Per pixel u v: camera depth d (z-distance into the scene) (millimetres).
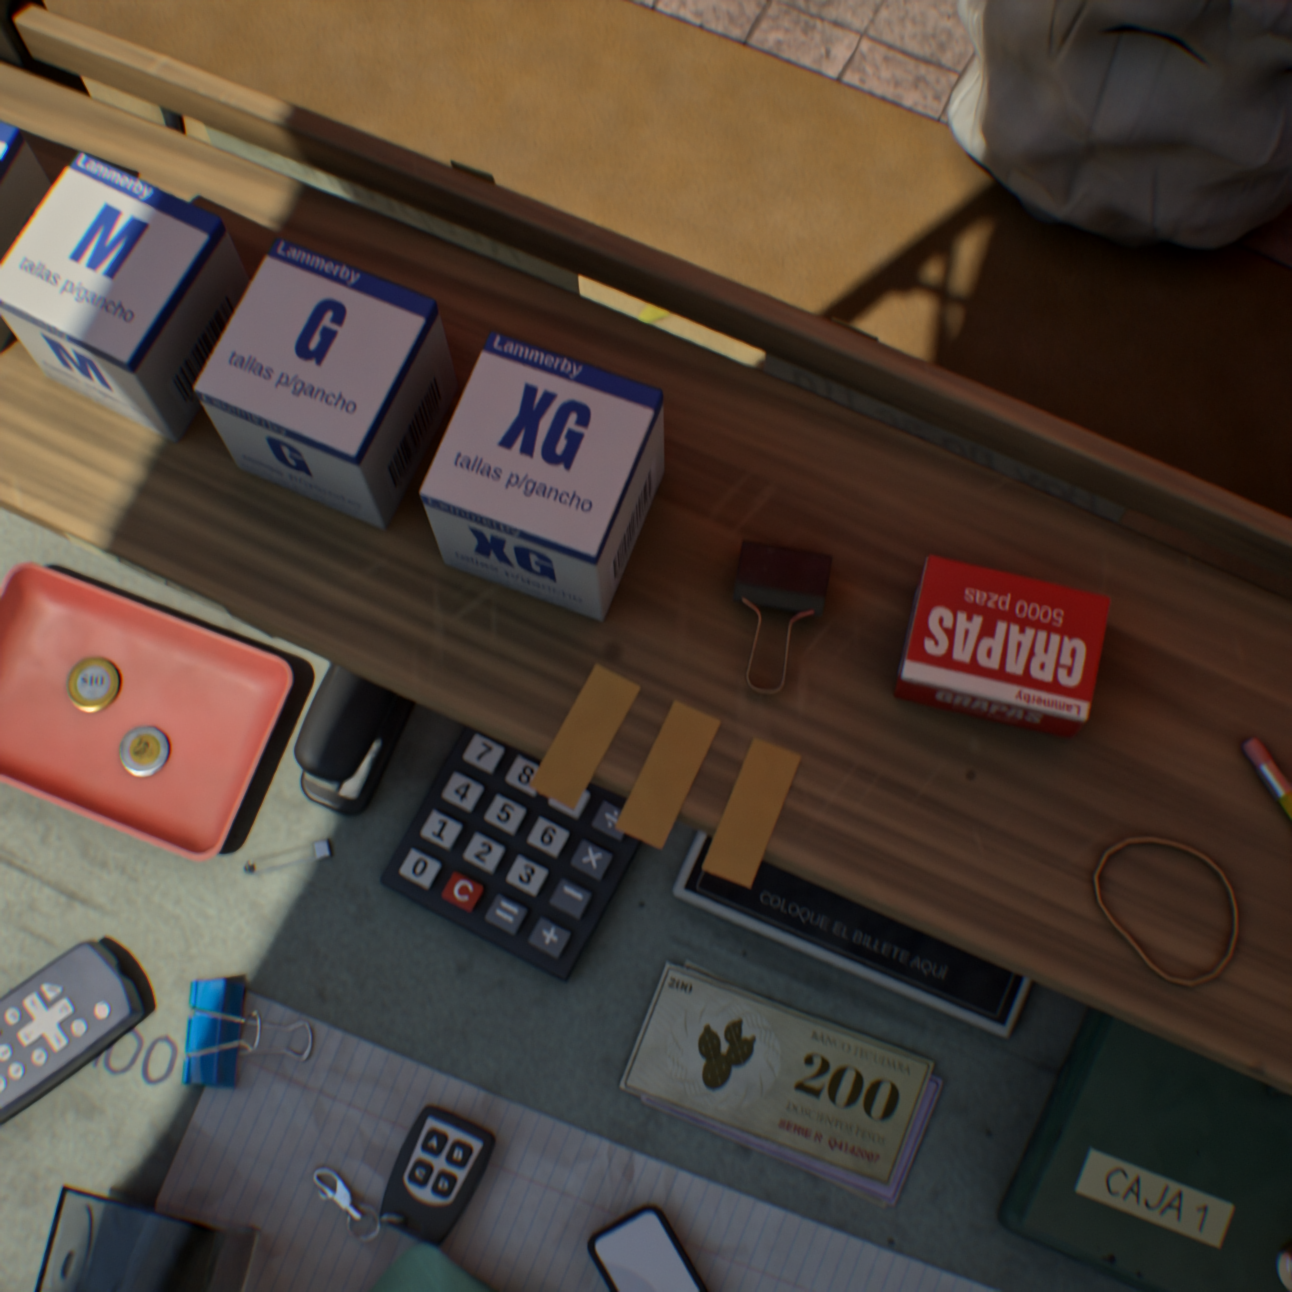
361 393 666
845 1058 967
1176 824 697
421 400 707
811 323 720
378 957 987
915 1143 956
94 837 1005
